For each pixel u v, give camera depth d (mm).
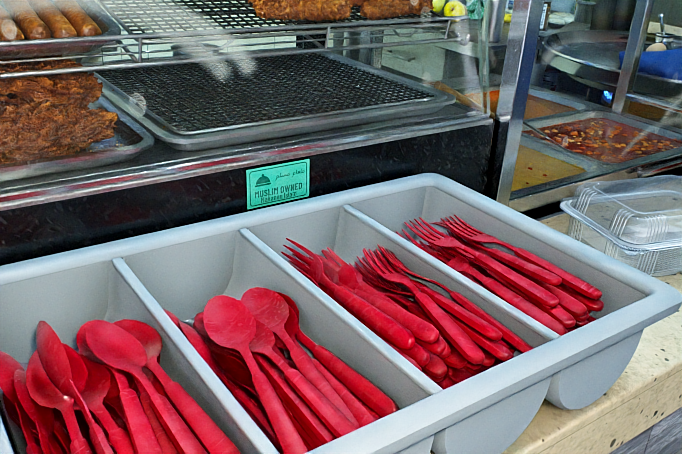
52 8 629
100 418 439
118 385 454
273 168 688
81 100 684
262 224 665
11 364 487
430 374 504
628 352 587
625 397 609
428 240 690
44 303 565
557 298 591
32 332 569
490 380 452
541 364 472
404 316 517
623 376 628
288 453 447
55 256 569
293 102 858
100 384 472
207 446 419
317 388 496
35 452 435
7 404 477
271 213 671
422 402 428
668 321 719
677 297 566
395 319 520
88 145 638
